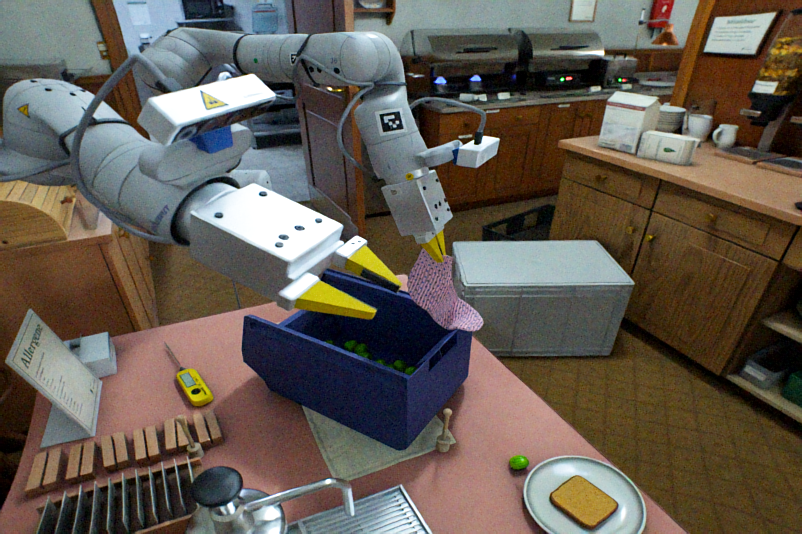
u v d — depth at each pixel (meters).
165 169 0.322
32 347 0.744
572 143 2.095
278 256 0.332
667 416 1.709
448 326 0.794
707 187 1.600
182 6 5.865
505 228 3.195
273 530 0.501
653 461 1.535
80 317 1.431
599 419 1.707
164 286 2.565
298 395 0.842
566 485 0.690
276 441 0.789
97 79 2.684
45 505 0.625
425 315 0.862
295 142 5.323
